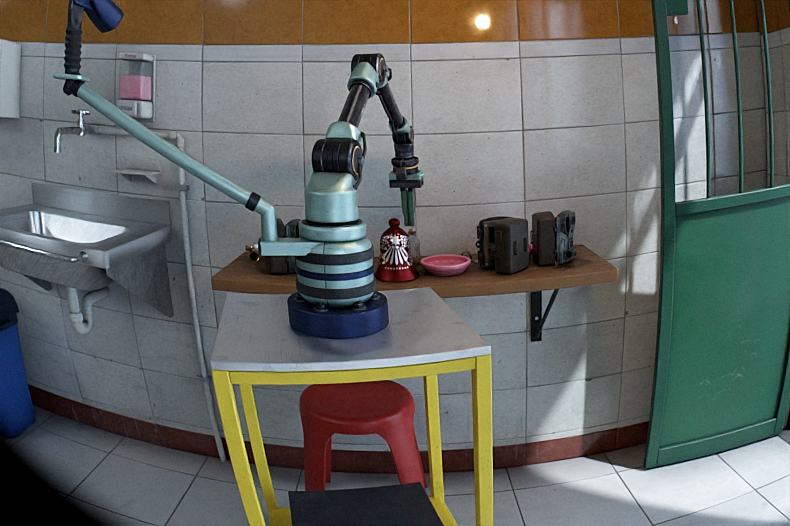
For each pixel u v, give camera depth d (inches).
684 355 51.53
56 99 58.38
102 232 51.87
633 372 57.23
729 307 52.37
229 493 42.56
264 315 34.64
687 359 51.38
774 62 63.50
